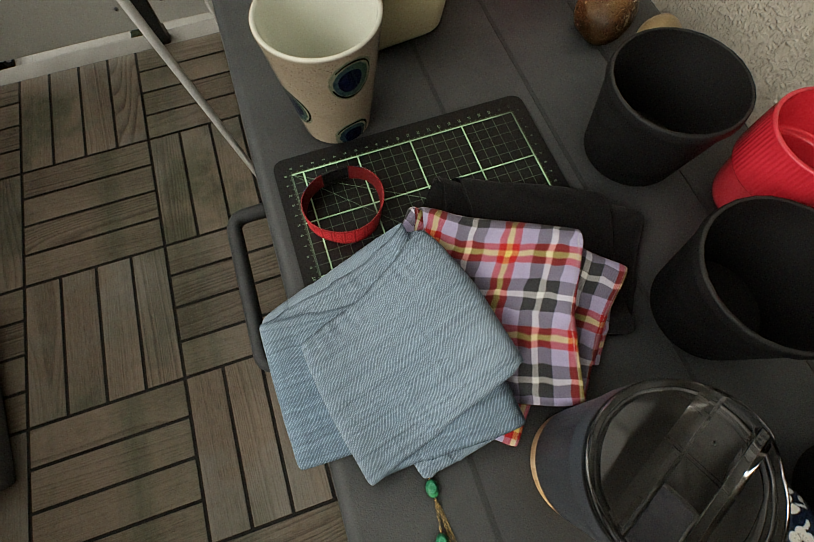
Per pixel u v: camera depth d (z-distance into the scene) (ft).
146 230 3.180
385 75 1.383
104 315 2.954
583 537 0.924
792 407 1.013
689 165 1.252
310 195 1.197
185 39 3.872
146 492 2.564
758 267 1.057
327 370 0.977
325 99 1.074
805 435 0.991
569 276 0.983
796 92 0.971
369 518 0.941
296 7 1.111
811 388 1.028
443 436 0.946
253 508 2.528
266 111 1.337
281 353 1.034
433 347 0.945
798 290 0.986
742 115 1.005
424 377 0.942
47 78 3.707
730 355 0.944
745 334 0.820
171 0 3.531
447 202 1.173
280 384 1.018
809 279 0.963
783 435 0.992
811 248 0.944
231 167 3.368
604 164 1.202
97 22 3.498
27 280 3.049
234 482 2.578
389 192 1.221
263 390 2.765
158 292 3.008
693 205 1.206
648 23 1.277
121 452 2.643
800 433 0.993
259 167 1.270
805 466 0.935
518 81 1.369
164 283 3.031
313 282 1.128
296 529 2.488
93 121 3.540
